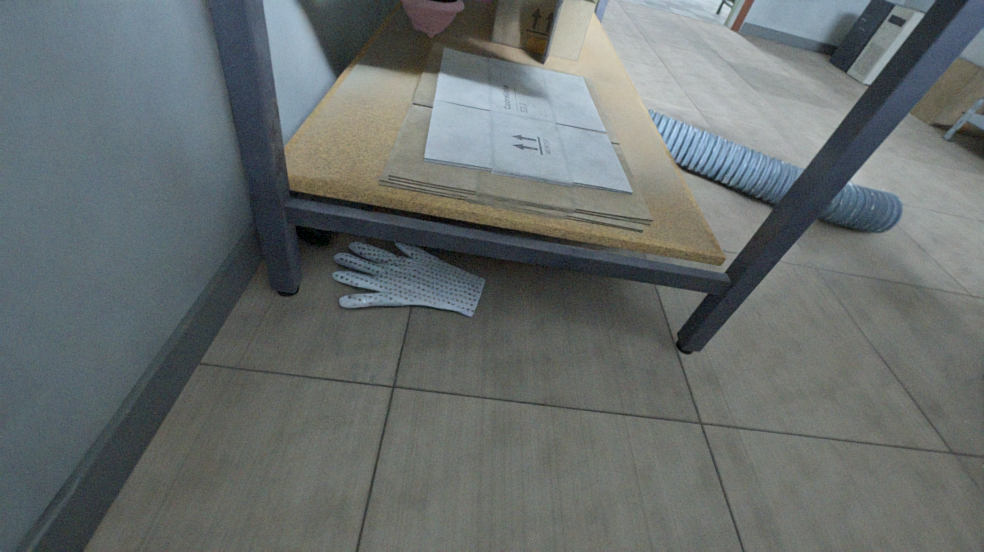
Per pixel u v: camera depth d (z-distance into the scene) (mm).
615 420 629
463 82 847
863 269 1095
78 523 393
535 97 872
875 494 634
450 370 629
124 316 425
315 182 569
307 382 571
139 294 441
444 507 499
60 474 379
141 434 462
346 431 536
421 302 691
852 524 593
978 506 658
